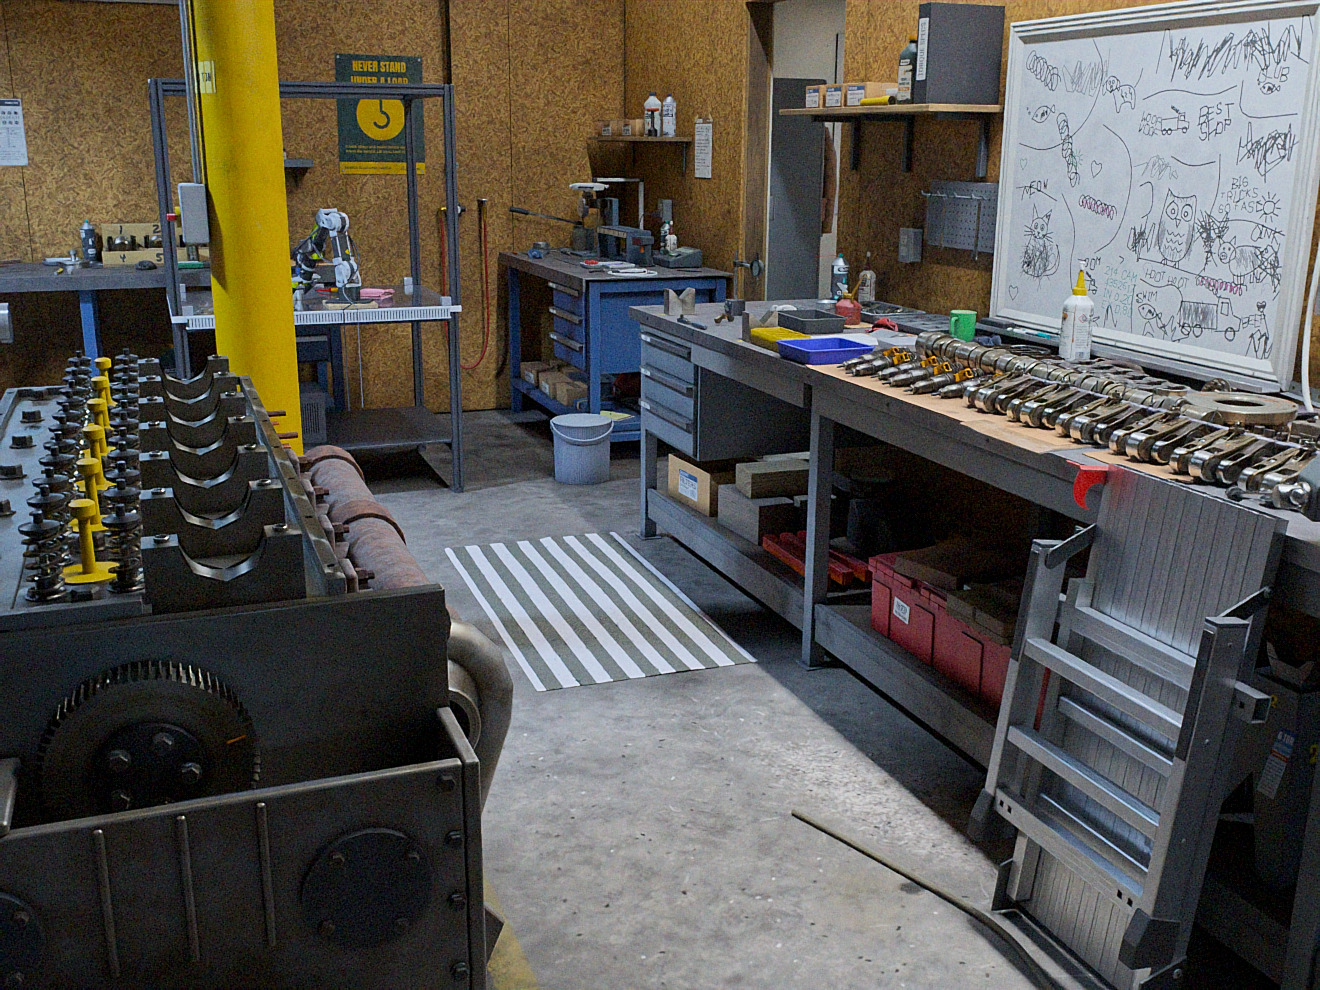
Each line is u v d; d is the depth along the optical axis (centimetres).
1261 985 241.0
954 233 440.4
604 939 253.5
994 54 408.7
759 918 261.0
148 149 646.0
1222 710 209.3
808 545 377.5
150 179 649.8
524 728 344.0
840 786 314.4
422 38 680.5
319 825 106.1
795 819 299.2
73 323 653.3
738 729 344.5
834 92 470.7
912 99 415.3
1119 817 238.4
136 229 648.9
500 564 475.5
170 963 104.3
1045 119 386.5
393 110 683.8
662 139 638.4
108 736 105.6
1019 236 403.1
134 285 589.4
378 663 116.9
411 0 673.8
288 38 656.8
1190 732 208.5
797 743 337.0
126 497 121.9
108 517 114.2
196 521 130.2
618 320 605.9
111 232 645.1
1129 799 223.6
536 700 361.2
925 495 475.6
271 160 357.3
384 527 147.6
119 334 662.5
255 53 347.8
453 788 108.8
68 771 105.2
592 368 601.3
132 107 638.7
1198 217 333.9
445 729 116.0
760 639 406.7
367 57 672.5
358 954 110.3
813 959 247.8
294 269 557.4
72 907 100.3
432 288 715.2
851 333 425.3
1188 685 218.8
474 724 157.5
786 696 365.5
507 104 705.1
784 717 351.9
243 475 145.3
